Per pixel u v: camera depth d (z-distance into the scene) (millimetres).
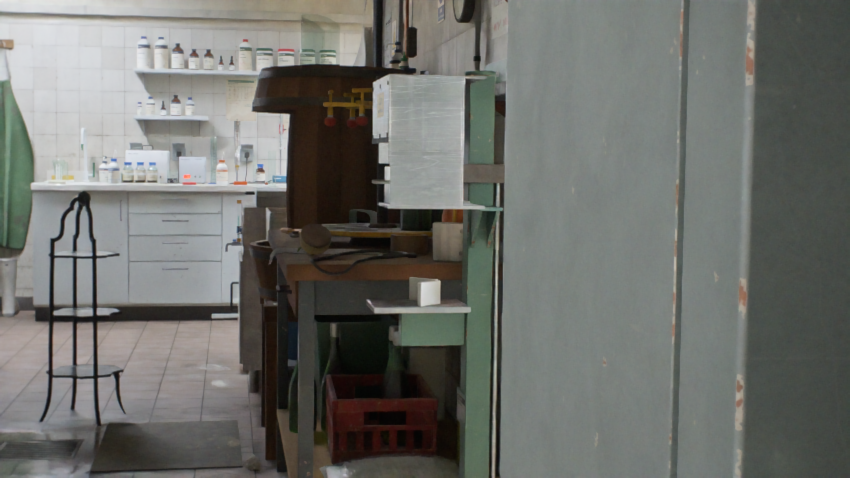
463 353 2608
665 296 419
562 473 548
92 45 8314
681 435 410
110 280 7814
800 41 360
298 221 4286
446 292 2955
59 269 7757
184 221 7829
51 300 4883
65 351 6655
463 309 2527
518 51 633
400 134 2355
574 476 529
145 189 7774
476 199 2564
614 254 475
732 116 369
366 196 4290
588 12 510
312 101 4267
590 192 507
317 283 2902
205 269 7908
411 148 2360
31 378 5841
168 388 5635
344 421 3374
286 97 4304
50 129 8306
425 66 4985
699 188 394
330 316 4152
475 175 2551
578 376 524
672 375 414
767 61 359
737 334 365
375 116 2562
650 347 434
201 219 7882
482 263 2575
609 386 481
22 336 7180
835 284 367
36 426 4815
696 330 397
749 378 365
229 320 7996
